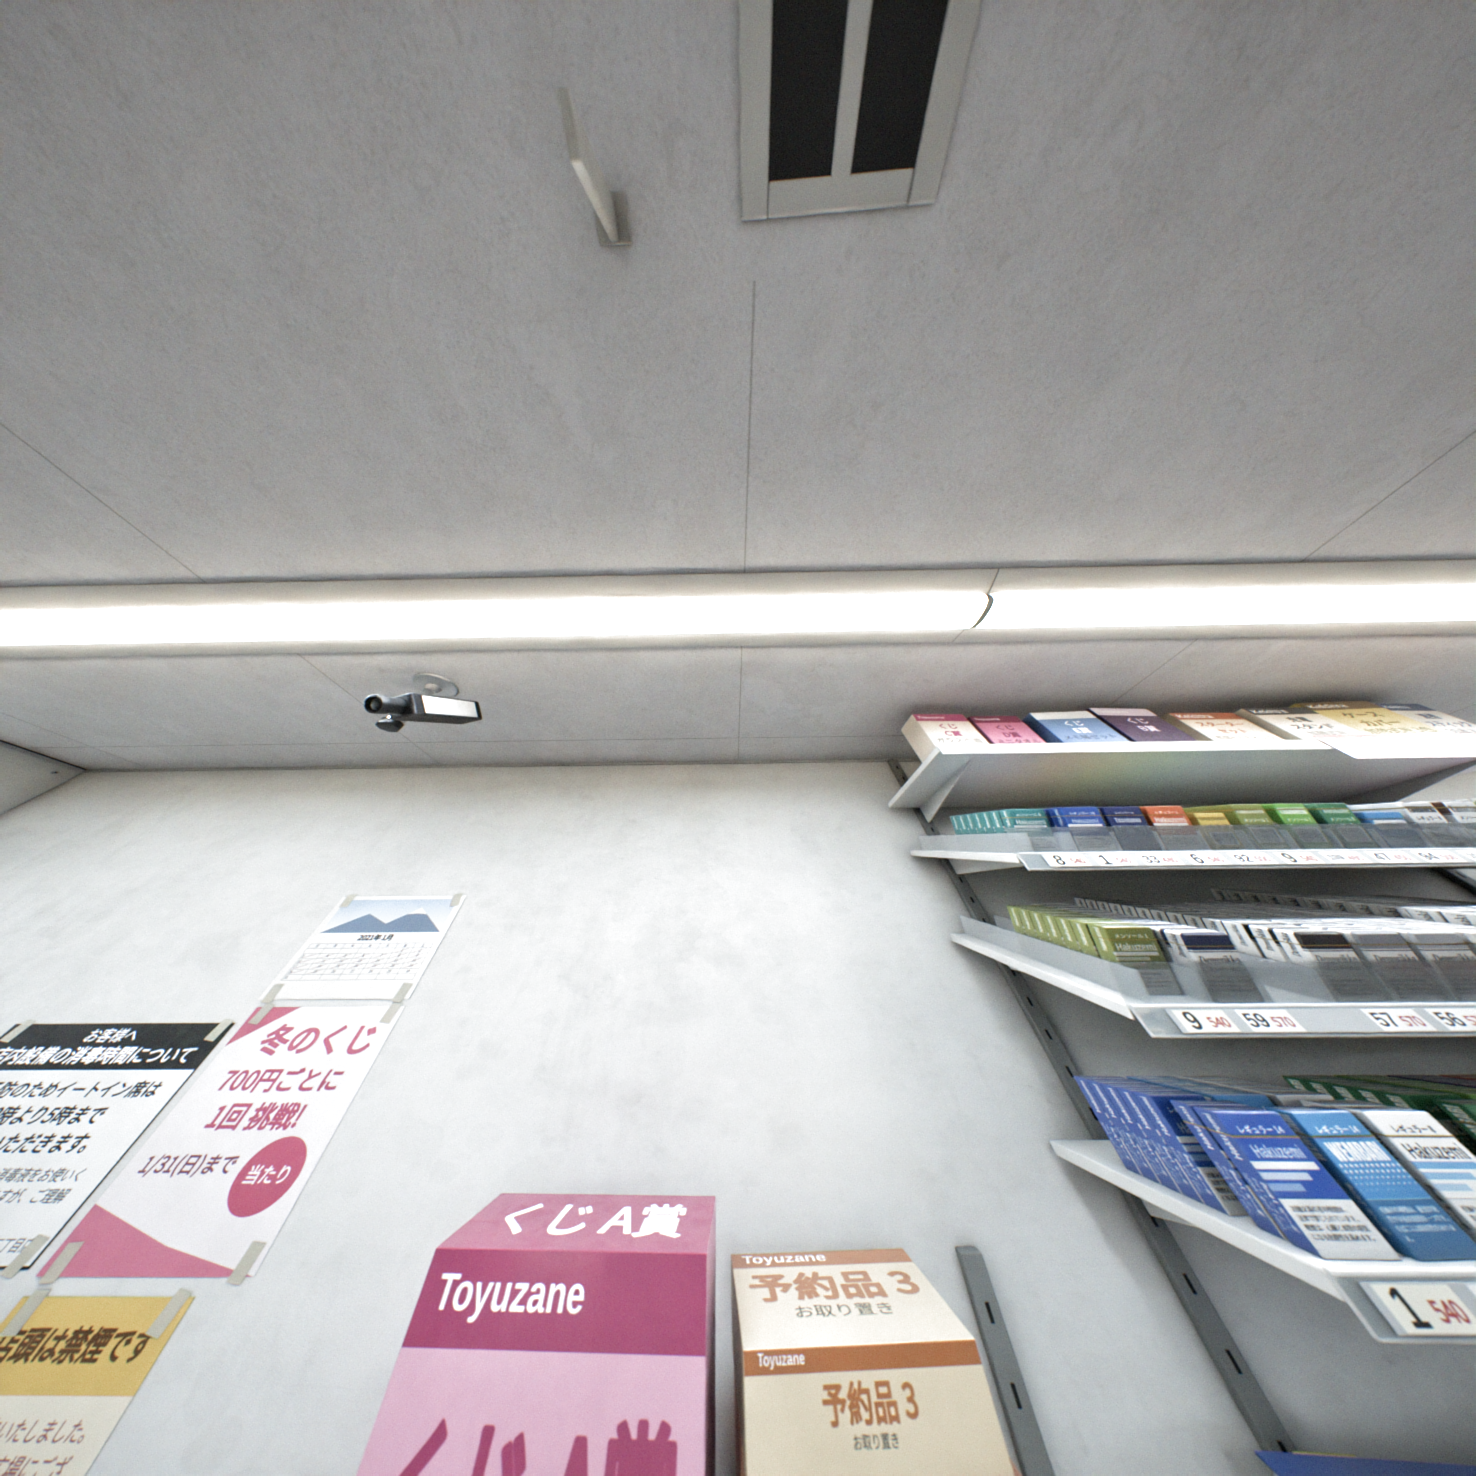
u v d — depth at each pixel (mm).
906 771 1048
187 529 537
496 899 769
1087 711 821
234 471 477
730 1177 470
